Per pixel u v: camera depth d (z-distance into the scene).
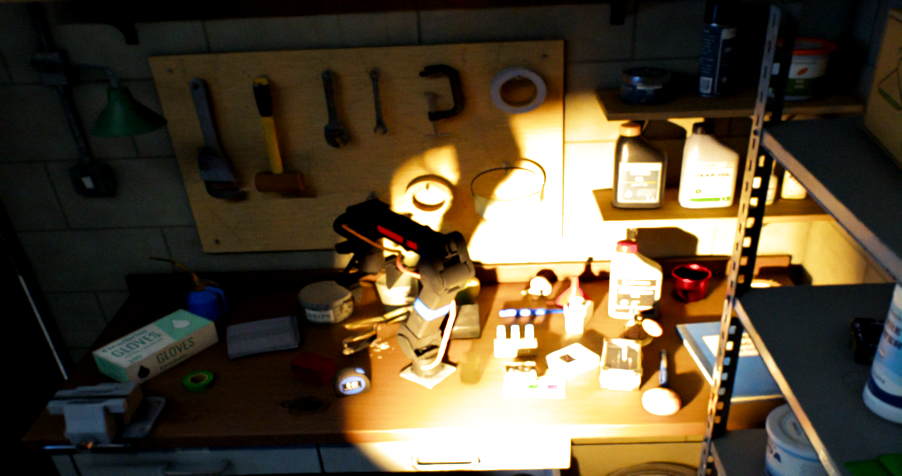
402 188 1.993
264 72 1.827
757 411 1.627
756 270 2.122
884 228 0.795
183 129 1.909
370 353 1.876
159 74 1.832
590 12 1.762
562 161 1.948
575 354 1.793
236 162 1.957
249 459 1.712
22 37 1.806
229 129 1.907
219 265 2.154
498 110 1.873
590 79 1.849
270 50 1.818
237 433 1.636
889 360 0.932
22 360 2.137
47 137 1.946
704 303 2.011
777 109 1.101
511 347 1.826
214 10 1.768
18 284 2.168
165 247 2.123
